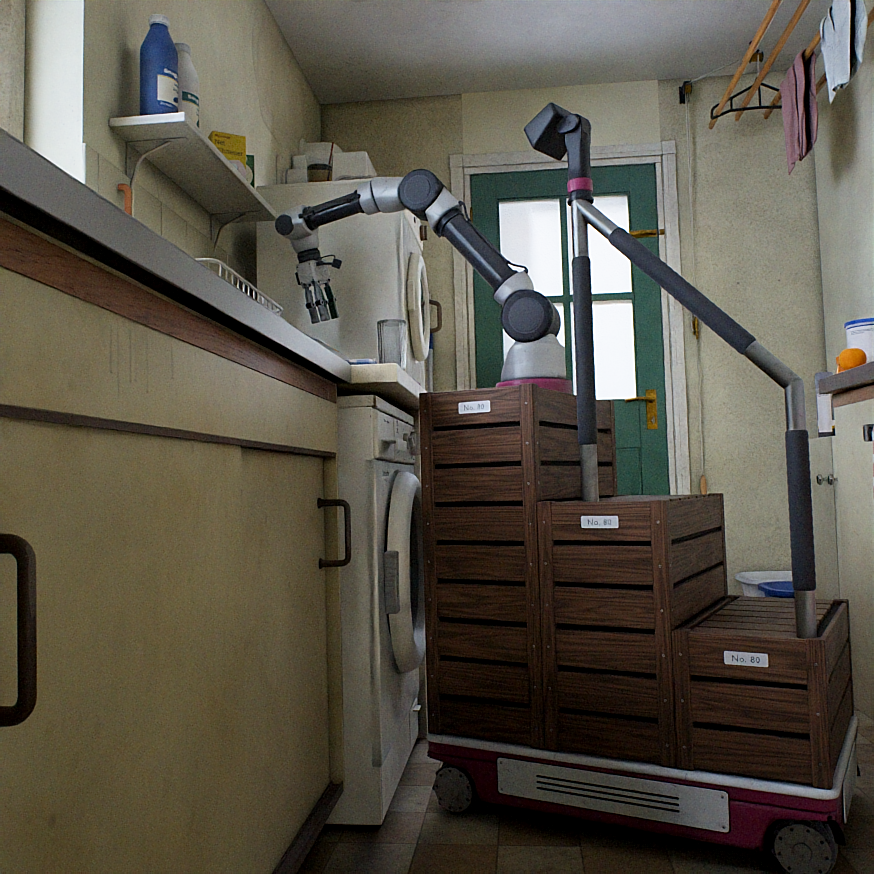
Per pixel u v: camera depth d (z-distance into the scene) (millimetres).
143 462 804
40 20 1704
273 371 1218
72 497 673
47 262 634
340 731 1594
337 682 1600
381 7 3058
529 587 1629
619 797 1516
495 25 3203
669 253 3620
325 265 2321
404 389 1780
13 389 590
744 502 3540
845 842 1524
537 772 1597
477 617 1685
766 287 3581
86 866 672
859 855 1470
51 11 1703
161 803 815
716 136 3639
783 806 1387
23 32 1698
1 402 576
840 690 1570
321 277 2293
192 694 901
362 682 1638
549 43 3347
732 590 3524
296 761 1366
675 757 1478
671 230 3621
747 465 3547
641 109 3678
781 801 1382
